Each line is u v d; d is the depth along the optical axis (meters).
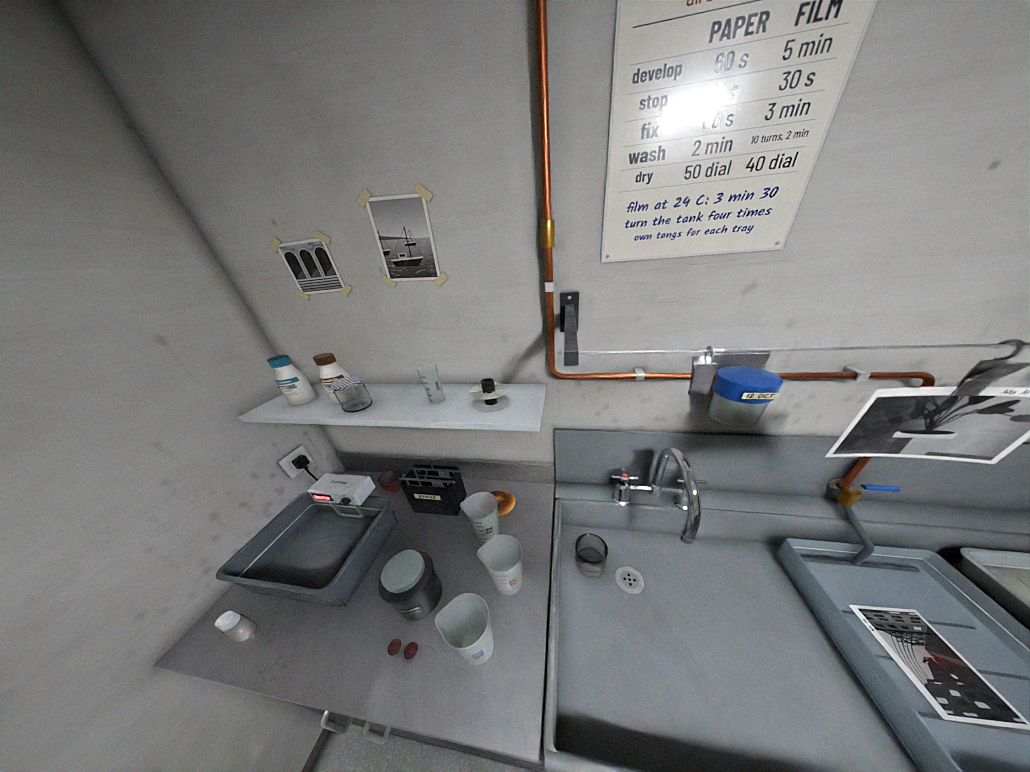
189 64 0.482
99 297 0.508
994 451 0.341
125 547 0.539
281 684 0.532
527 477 0.929
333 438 0.998
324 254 0.629
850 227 0.467
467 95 0.450
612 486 0.878
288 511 0.794
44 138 0.454
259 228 0.621
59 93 0.468
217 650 0.588
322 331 0.749
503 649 0.553
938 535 0.685
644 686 0.565
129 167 0.543
